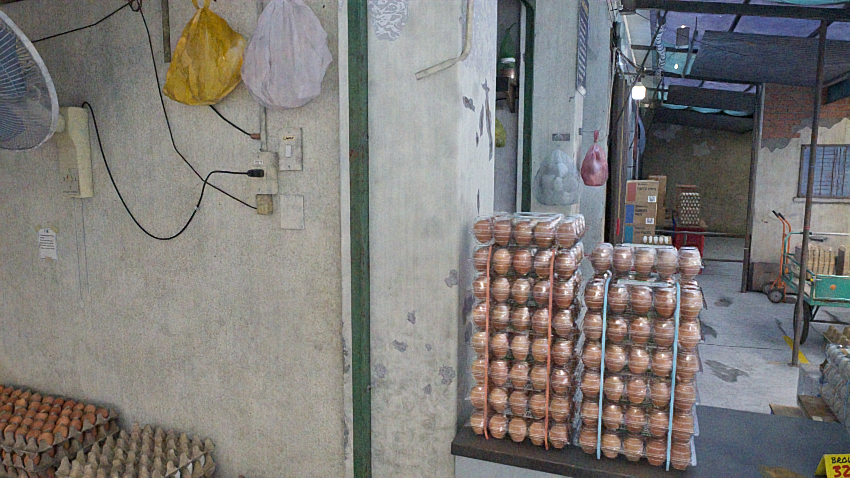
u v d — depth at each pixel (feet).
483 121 5.176
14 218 6.783
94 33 5.988
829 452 4.351
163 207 5.926
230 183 5.583
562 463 4.200
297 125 5.235
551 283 4.163
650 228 23.843
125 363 6.396
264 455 5.833
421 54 4.611
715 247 42.173
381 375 5.096
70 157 6.102
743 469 4.110
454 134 4.591
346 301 5.135
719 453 4.340
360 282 5.039
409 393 5.016
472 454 4.449
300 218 5.326
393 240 4.896
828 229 26.091
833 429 4.731
